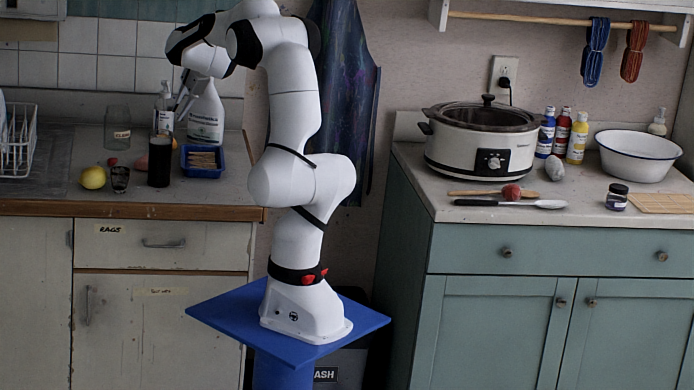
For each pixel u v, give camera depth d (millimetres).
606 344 3339
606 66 3613
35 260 2874
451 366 3267
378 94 3479
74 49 3272
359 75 3417
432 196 3141
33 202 2785
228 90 3404
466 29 3478
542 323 3268
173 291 2978
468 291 3173
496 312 3225
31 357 2976
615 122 3665
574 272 3214
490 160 3211
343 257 3700
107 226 2874
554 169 3345
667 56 3639
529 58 3553
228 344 3070
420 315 3174
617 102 3669
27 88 3280
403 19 3428
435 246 3098
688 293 3315
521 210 3118
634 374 3400
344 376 3434
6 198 2779
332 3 3267
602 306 3284
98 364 3020
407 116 3522
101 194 2869
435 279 3138
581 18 3534
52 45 3256
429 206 3109
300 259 2519
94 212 2825
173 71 3353
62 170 2983
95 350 3003
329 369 3410
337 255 3693
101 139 3242
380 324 2633
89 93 3314
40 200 2791
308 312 2514
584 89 3630
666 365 3409
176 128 3402
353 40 3374
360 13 3396
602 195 3301
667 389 3445
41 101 3297
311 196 2472
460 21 3464
